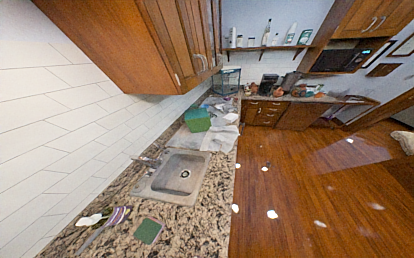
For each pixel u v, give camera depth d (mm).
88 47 328
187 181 679
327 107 1465
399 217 967
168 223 420
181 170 744
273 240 871
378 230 902
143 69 366
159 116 726
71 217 370
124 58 342
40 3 254
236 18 1211
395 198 1090
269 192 1170
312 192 1158
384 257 785
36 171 291
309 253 810
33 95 272
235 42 1402
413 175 1127
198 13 487
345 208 1033
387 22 879
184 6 368
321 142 1781
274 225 946
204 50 617
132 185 547
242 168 1422
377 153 1562
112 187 480
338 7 955
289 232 907
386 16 851
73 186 365
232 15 1196
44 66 282
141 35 280
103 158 440
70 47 320
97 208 434
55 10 262
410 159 1184
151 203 478
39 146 291
